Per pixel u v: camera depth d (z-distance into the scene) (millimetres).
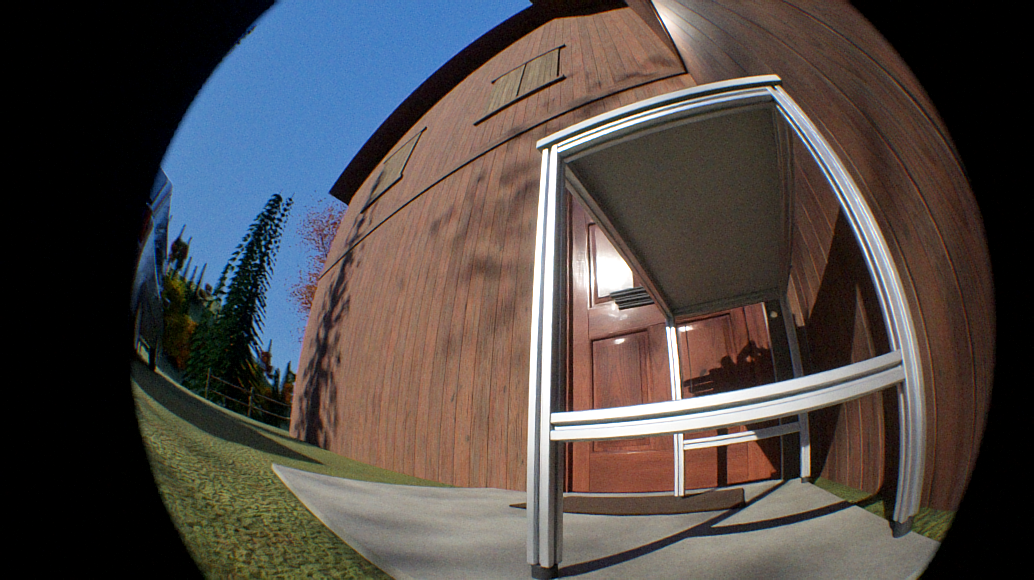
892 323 218
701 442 1046
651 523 674
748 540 387
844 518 299
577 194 679
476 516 754
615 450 1542
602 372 1707
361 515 504
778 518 466
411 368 2372
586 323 1848
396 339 2621
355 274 3765
